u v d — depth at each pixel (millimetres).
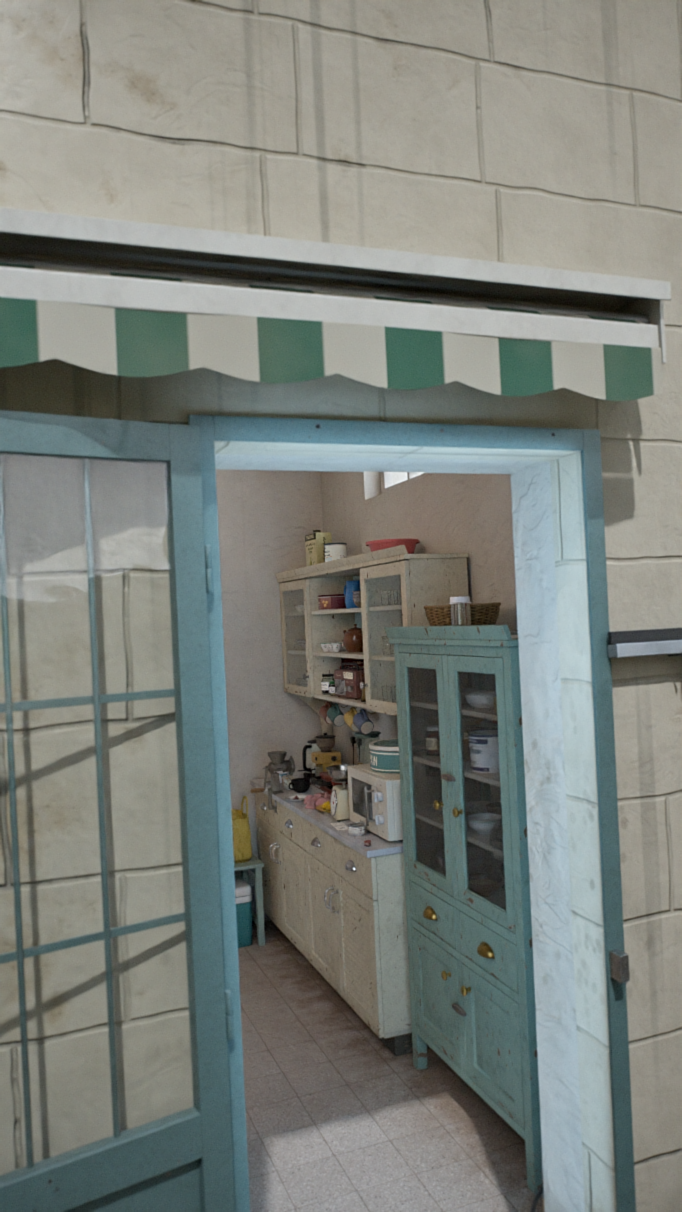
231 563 5437
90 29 1665
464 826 3135
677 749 2109
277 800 4870
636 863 2061
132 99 1690
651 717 2085
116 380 1668
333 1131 3178
